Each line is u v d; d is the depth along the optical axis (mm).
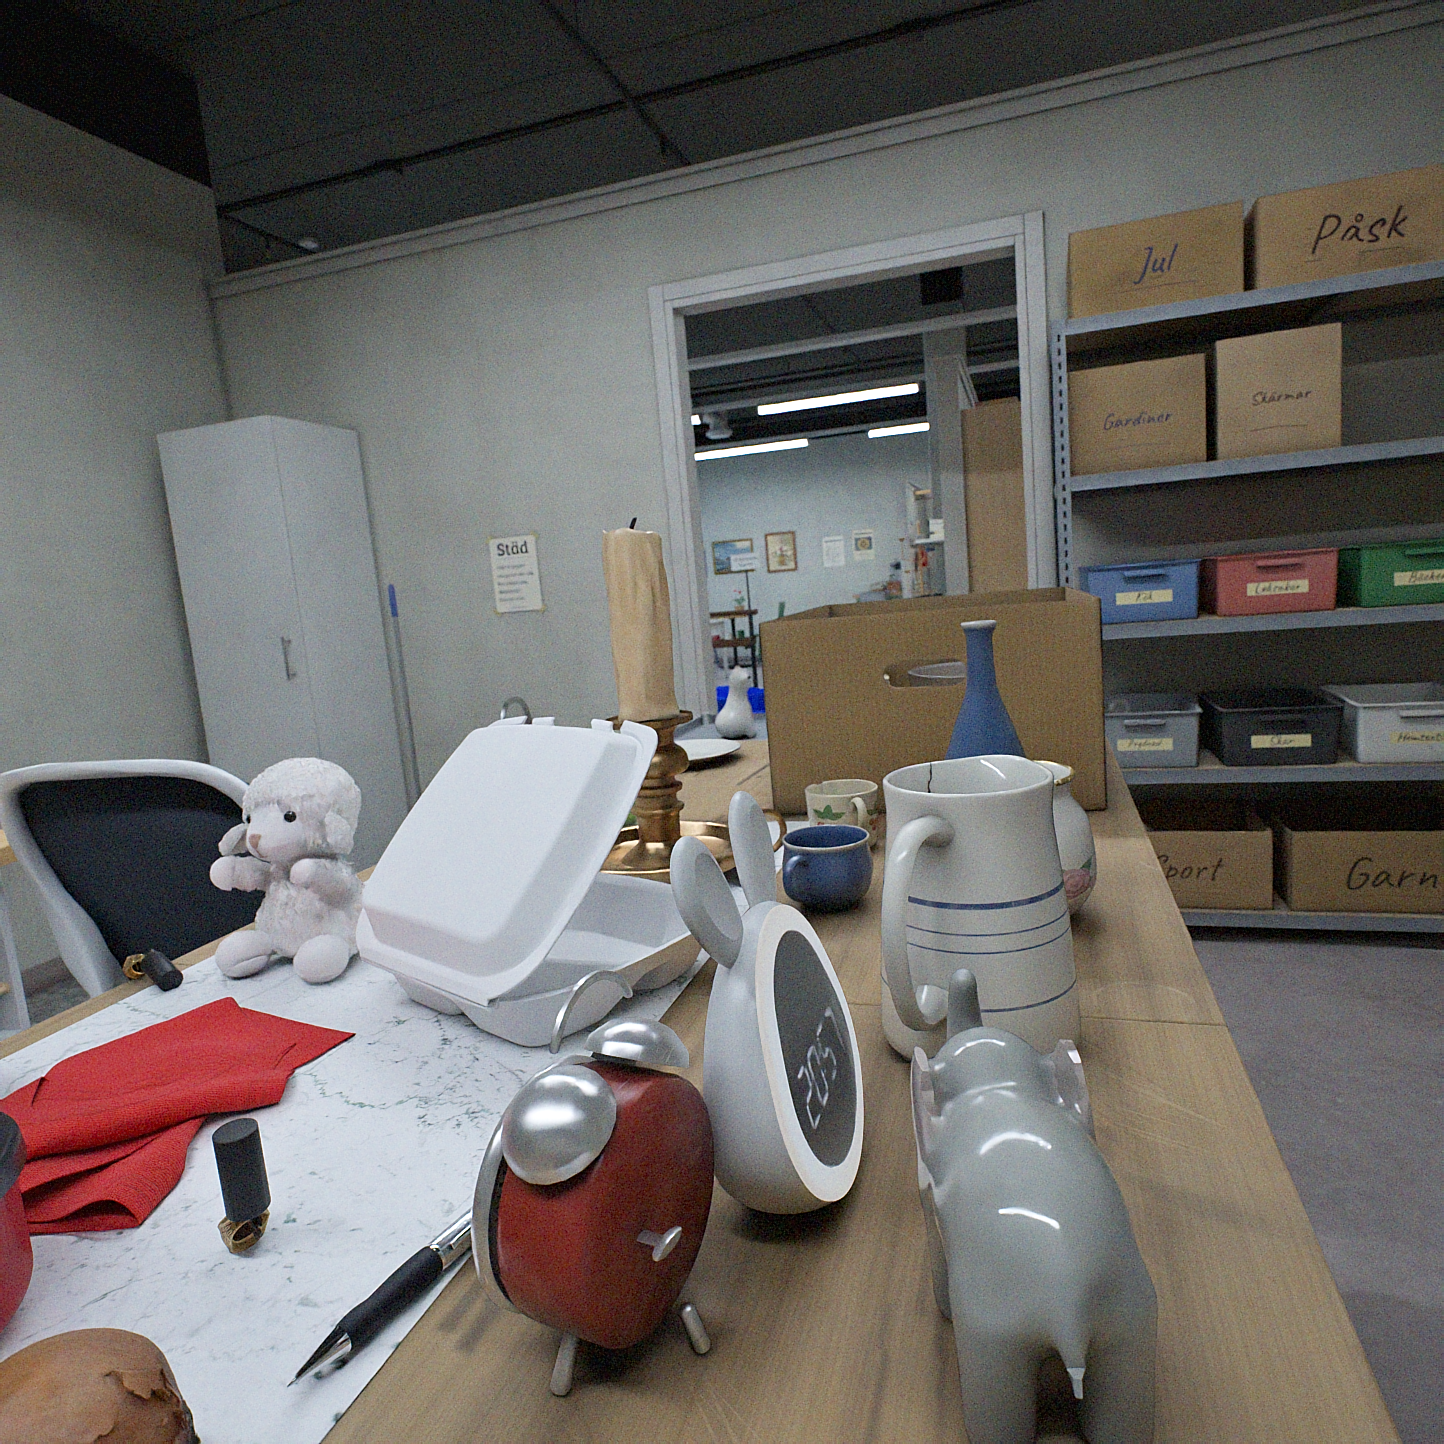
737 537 13922
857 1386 345
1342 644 3004
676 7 3832
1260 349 2611
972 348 10437
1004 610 1069
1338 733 2674
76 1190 503
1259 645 3076
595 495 3698
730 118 4788
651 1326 356
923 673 1518
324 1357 366
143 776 1237
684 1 3797
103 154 3638
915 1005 502
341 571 3854
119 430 3658
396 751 4142
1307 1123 1940
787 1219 438
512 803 661
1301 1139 1890
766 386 10172
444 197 5422
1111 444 2750
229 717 3790
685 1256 377
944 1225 327
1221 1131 475
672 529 3611
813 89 4573
